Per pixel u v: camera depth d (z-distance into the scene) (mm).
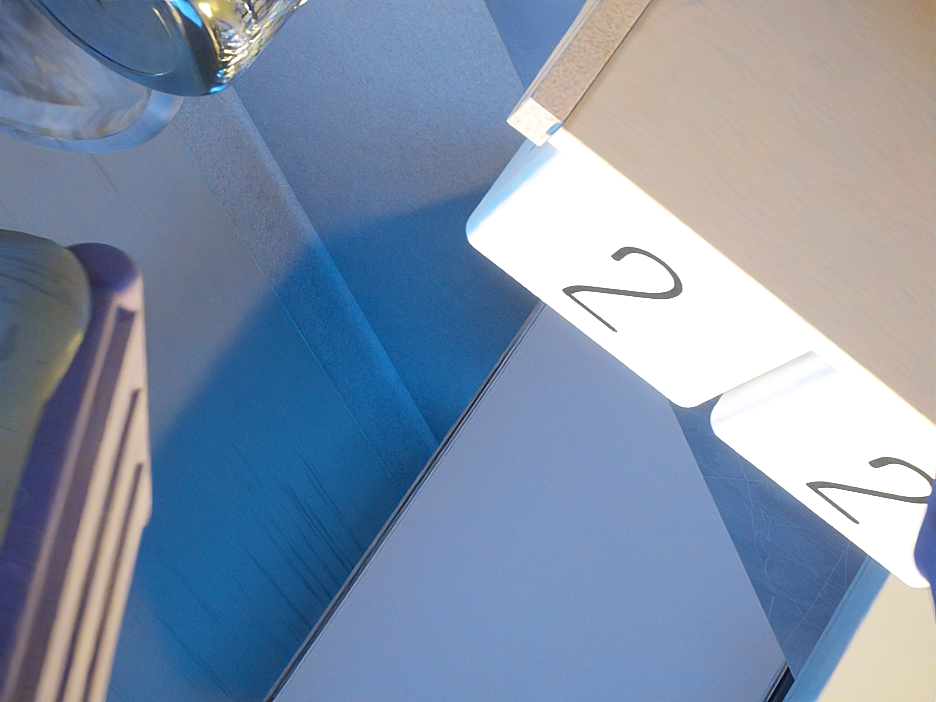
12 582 69
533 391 2064
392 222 2774
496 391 2064
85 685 79
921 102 295
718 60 285
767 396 311
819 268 283
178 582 2991
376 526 3396
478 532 1997
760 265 280
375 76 2442
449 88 2359
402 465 3393
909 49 297
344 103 2552
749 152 283
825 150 288
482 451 2035
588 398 2061
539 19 404
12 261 81
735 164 282
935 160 294
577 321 325
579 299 318
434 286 2875
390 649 1943
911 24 298
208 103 2702
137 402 86
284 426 3090
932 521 91
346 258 2978
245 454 3030
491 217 313
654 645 1945
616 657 1940
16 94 1054
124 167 2614
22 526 71
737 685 1927
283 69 2571
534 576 1977
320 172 2774
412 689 1926
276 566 3190
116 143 972
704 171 280
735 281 282
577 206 292
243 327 2929
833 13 294
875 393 285
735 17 288
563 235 303
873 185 289
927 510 92
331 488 3249
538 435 2043
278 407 3061
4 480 72
